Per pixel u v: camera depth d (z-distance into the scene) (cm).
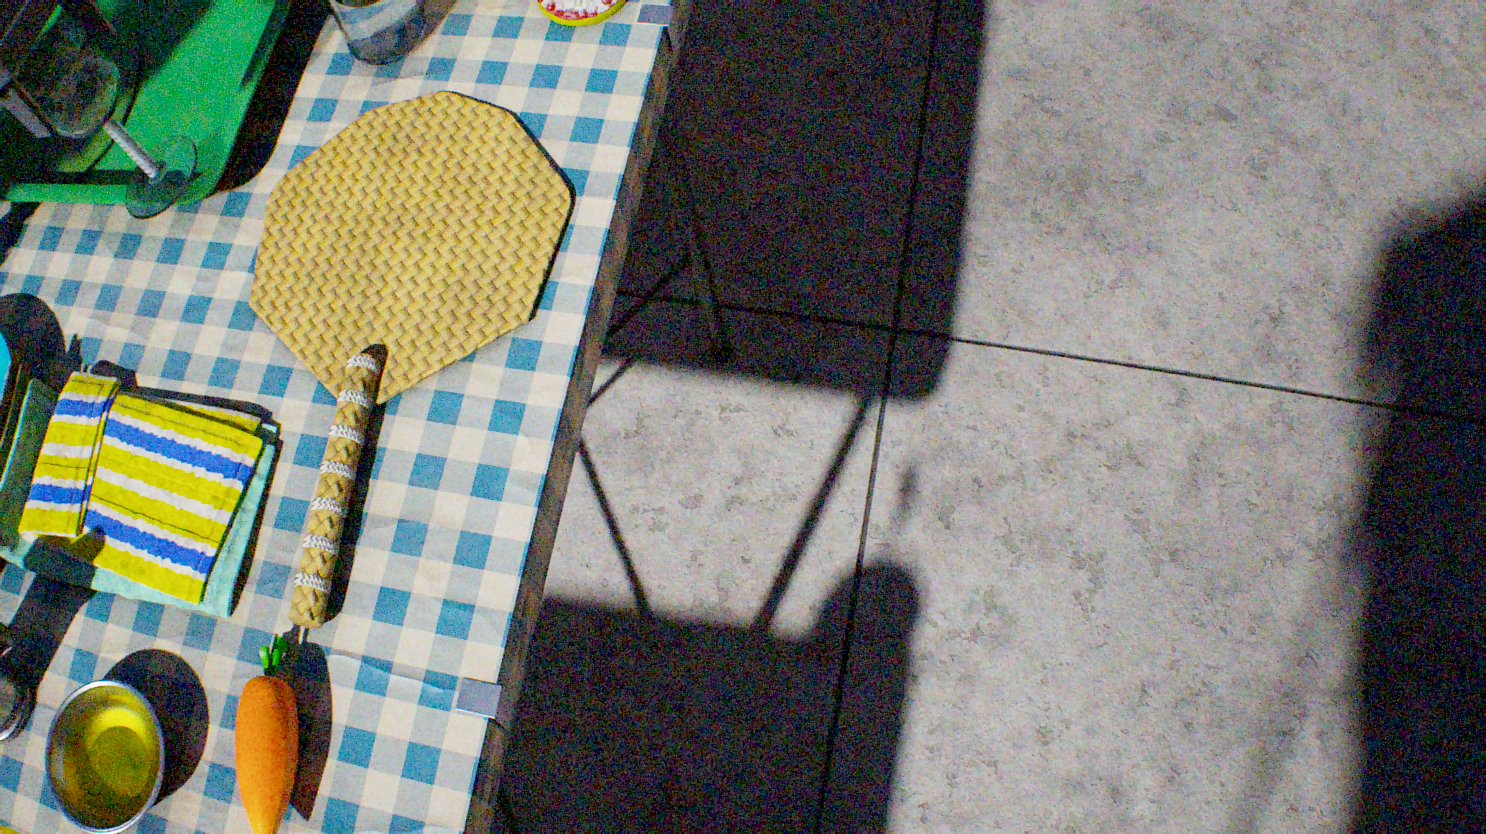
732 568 163.3
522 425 86.1
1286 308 172.0
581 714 157.1
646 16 99.6
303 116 98.8
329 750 78.0
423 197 93.5
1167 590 157.5
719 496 167.3
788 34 197.3
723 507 166.7
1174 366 169.8
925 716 153.8
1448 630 151.4
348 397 85.2
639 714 156.6
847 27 197.0
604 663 159.5
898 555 162.3
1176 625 155.6
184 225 95.5
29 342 92.6
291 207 94.3
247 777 73.3
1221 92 187.7
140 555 82.2
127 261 94.7
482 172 94.0
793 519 165.3
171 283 93.4
